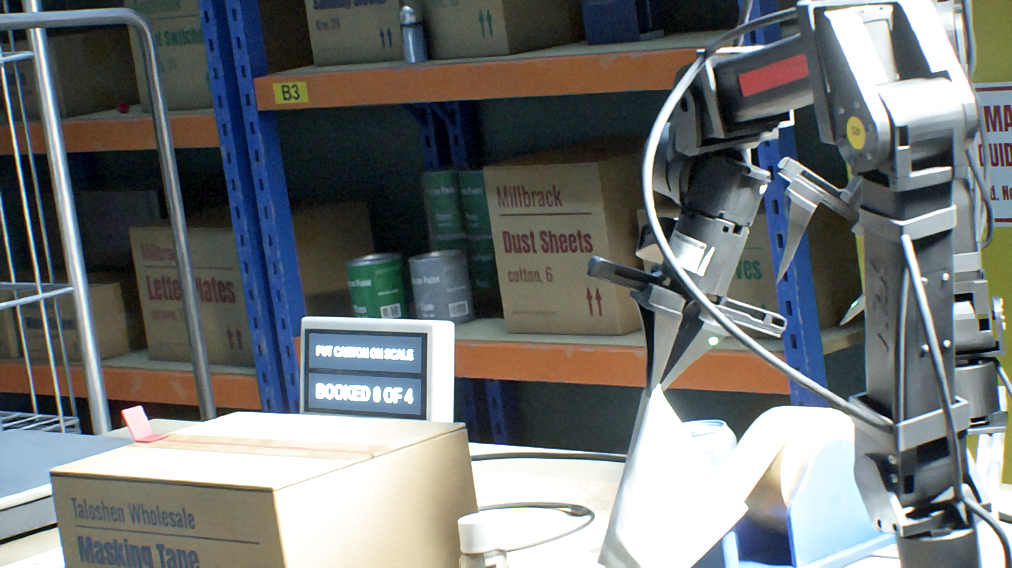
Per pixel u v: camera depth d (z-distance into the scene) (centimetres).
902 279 209.9
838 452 244.6
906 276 209.9
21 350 593.6
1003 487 263.8
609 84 447.1
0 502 297.6
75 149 555.2
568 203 470.8
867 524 247.1
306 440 252.9
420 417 296.6
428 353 295.8
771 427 244.5
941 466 216.9
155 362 562.0
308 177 586.4
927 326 207.0
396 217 569.0
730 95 227.5
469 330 495.6
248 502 238.1
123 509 250.0
